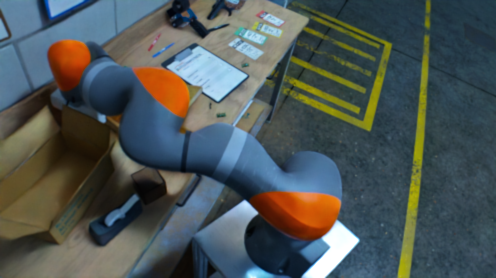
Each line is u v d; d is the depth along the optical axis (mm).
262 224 903
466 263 2082
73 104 888
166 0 1482
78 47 794
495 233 2363
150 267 1297
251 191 711
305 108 2771
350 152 2567
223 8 1713
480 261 2123
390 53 3921
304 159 807
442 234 2226
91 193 787
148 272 1277
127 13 1228
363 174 2441
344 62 3466
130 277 1231
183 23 1549
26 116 866
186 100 728
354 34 3976
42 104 913
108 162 852
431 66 4021
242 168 708
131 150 638
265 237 891
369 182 2400
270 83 2855
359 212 2173
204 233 958
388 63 3738
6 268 640
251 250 942
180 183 971
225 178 709
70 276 661
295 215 701
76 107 886
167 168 674
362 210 2193
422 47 4321
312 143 2510
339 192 791
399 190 2429
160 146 657
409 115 3158
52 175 806
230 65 1464
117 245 751
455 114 3424
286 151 2370
